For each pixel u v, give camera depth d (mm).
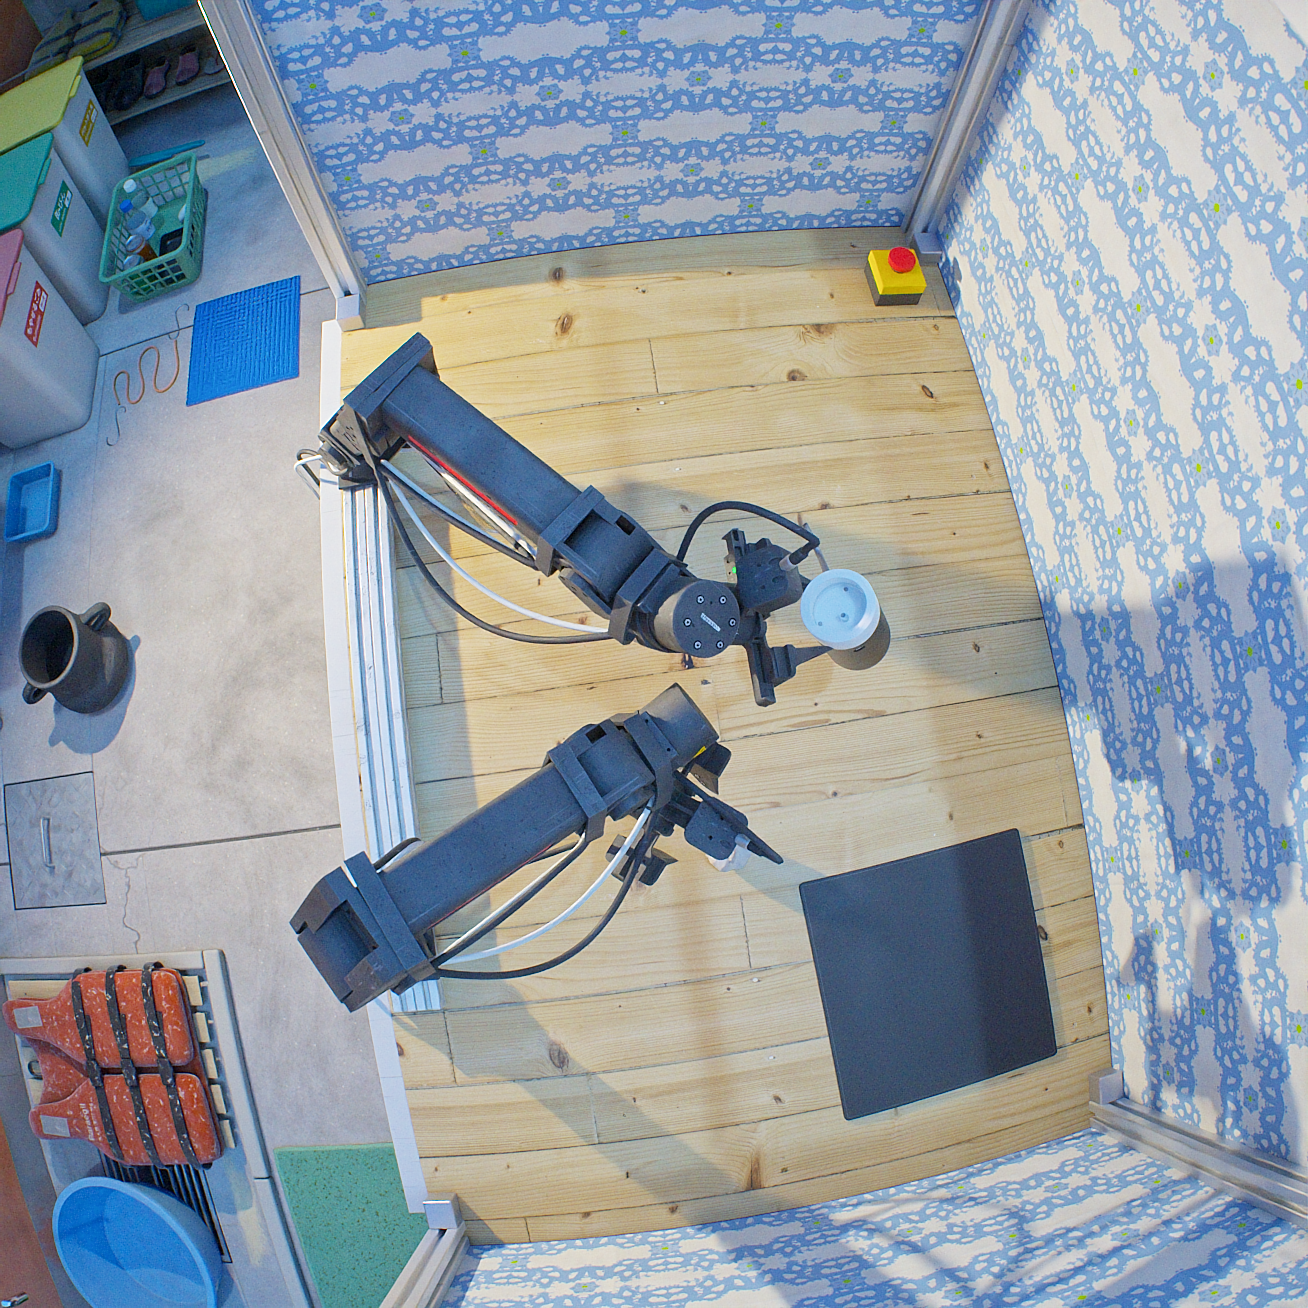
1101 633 1006
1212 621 773
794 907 1076
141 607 1862
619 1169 999
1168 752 881
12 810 1752
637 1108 1018
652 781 754
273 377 1978
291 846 1760
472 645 1137
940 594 1164
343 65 823
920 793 1108
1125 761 979
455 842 657
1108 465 927
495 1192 987
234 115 2205
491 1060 1026
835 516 1184
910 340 1248
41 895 1712
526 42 852
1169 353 759
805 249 1279
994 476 1204
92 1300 1337
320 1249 1558
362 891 610
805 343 1241
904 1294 694
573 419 1206
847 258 1278
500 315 1242
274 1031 1673
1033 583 1171
